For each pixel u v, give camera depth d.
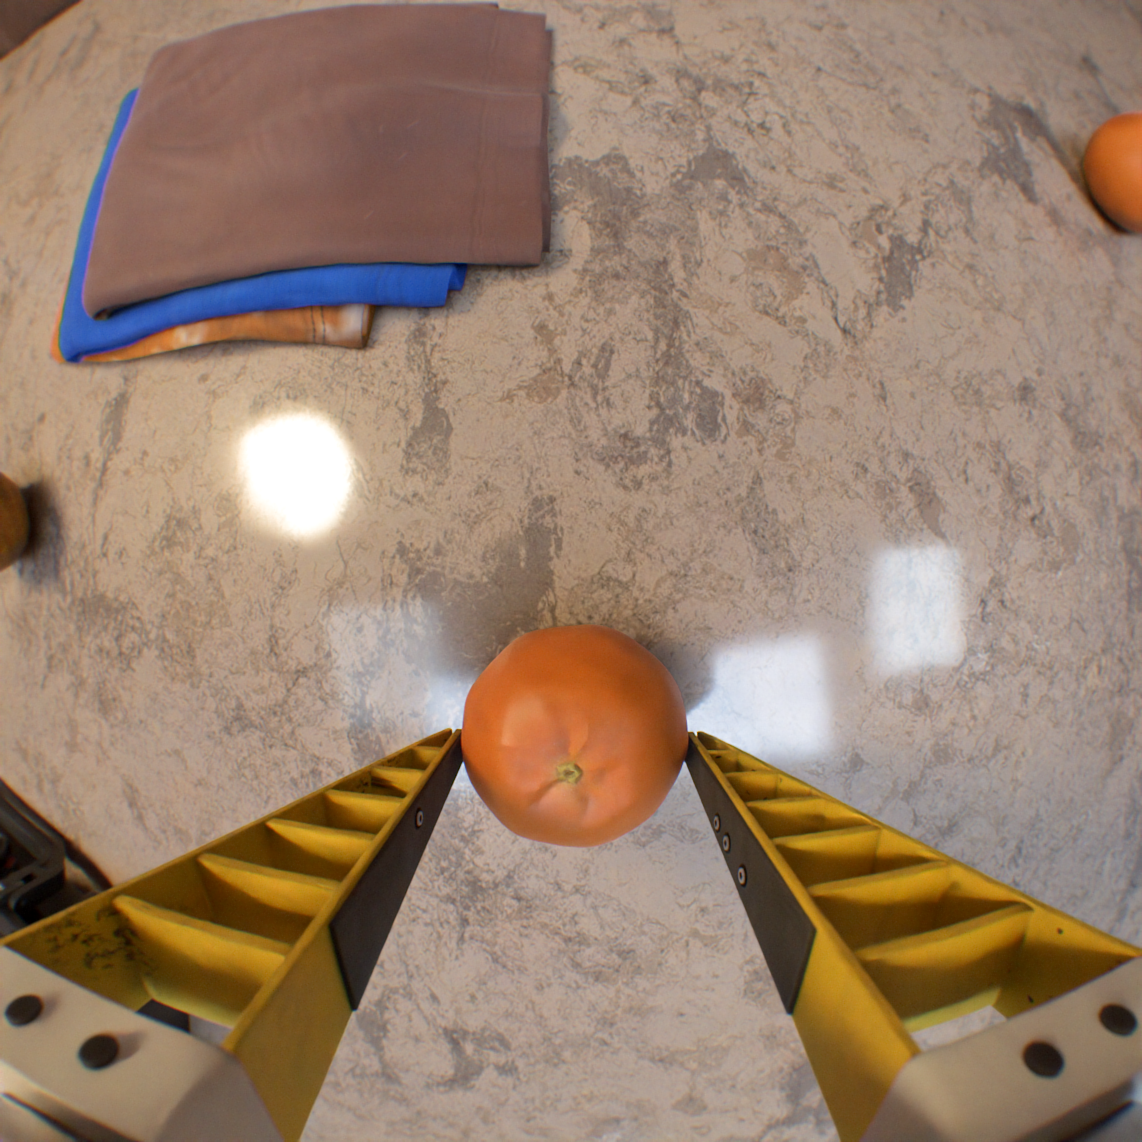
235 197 0.138
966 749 0.159
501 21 0.154
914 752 0.160
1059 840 0.157
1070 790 0.157
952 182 0.159
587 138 0.165
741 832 0.087
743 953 0.162
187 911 0.058
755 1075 0.162
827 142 0.161
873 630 0.161
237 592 0.170
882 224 0.160
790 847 0.078
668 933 0.163
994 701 0.159
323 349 0.168
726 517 0.163
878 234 0.160
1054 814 0.157
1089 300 0.156
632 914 0.164
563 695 0.115
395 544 0.167
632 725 0.114
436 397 0.167
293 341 0.163
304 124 0.134
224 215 0.139
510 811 0.116
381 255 0.146
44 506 0.175
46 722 0.175
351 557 0.168
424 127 0.147
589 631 0.131
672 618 0.164
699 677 0.163
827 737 0.162
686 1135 0.163
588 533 0.165
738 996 0.162
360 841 0.077
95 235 0.133
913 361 0.160
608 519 0.164
